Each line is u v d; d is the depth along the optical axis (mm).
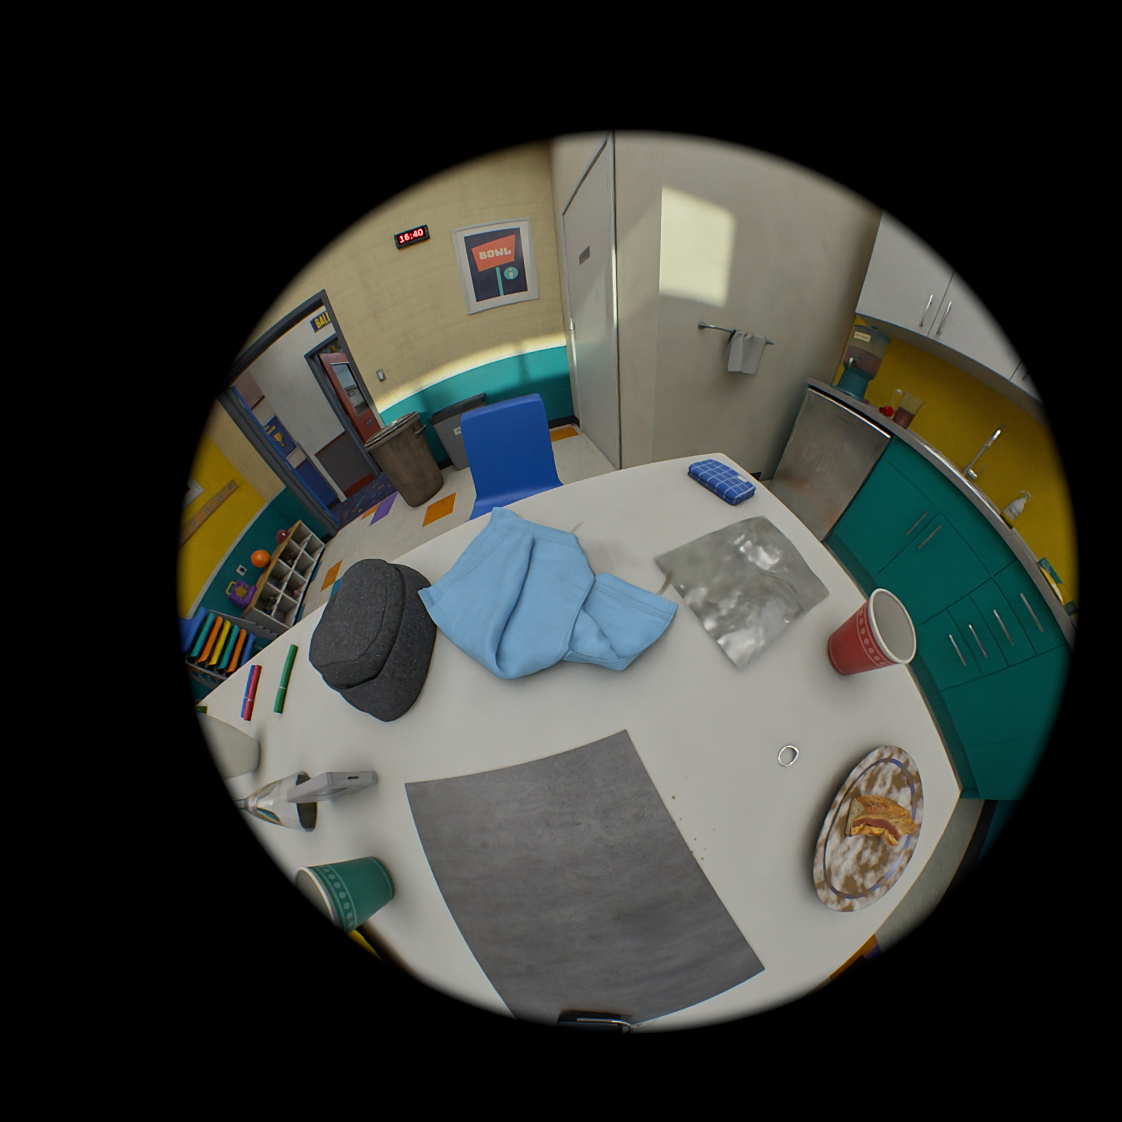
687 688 193
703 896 81
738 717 176
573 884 91
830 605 232
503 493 787
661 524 298
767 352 744
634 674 201
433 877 69
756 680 193
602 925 66
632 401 1027
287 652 161
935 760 94
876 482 753
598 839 119
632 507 316
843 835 87
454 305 780
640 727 176
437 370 1151
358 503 1846
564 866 101
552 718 178
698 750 163
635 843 117
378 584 172
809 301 476
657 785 148
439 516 1464
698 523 300
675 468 373
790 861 89
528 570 246
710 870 98
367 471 2023
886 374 591
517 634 197
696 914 70
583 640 198
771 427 1201
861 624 149
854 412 675
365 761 120
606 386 1197
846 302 437
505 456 699
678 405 917
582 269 659
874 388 719
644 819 130
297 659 161
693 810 133
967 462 381
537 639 192
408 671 164
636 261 407
